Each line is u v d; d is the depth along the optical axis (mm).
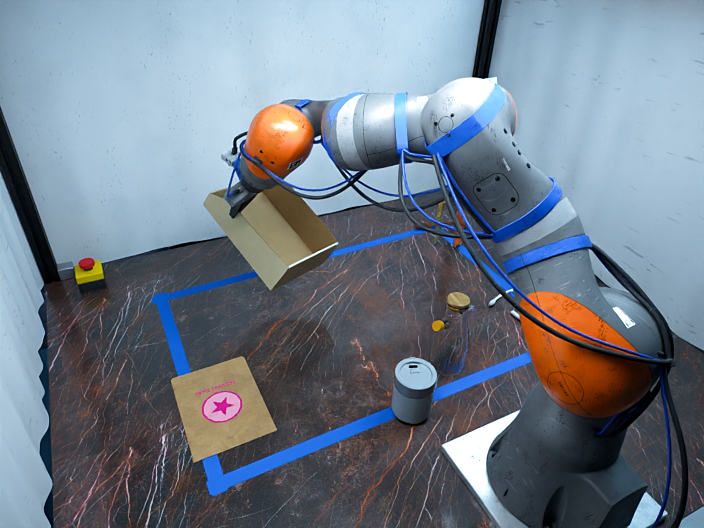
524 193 784
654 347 768
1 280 1092
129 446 1091
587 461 881
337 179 1851
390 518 984
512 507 977
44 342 2582
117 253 1619
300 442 1111
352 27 1591
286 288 1539
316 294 1520
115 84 1380
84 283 1477
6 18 1205
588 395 747
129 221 1586
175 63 1414
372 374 1275
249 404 1187
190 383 1230
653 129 1368
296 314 1446
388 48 1672
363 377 1266
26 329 1187
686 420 1199
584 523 905
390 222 1871
